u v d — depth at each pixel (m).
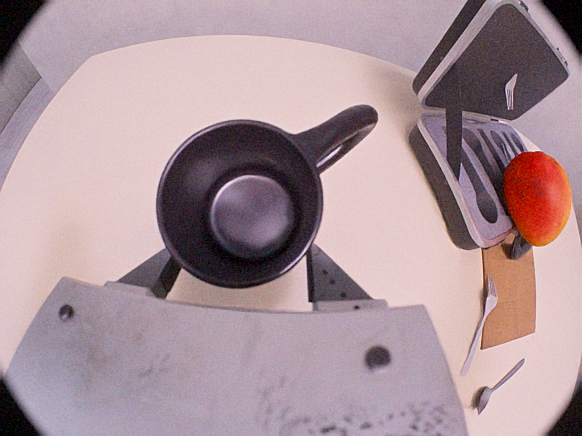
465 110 0.287
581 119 0.268
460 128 0.213
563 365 0.188
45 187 0.240
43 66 0.425
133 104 0.311
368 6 0.362
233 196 0.156
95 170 0.260
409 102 0.366
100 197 0.247
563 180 0.132
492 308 0.226
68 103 0.314
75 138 0.279
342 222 0.265
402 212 0.278
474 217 0.224
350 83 0.363
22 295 0.171
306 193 0.106
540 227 0.169
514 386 0.189
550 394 0.163
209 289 0.226
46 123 0.292
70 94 0.327
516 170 0.195
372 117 0.105
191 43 0.391
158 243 0.236
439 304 0.239
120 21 0.384
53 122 0.293
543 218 0.162
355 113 0.097
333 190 0.279
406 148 0.319
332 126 0.094
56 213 0.229
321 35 0.478
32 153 0.261
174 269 0.099
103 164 0.265
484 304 0.240
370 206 0.276
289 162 0.108
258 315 0.052
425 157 0.285
